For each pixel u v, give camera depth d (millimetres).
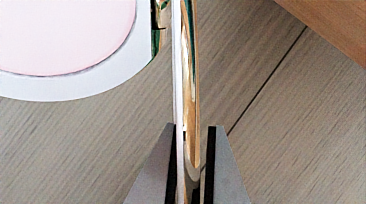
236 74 481
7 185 462
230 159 226
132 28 275
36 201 463
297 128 485
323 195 486
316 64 487
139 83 473
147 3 269
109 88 289
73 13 271
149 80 474
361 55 448
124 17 273
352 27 391
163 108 474
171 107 475
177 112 206
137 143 472
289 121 484
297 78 486
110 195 469
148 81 474
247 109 481
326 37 474
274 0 478
